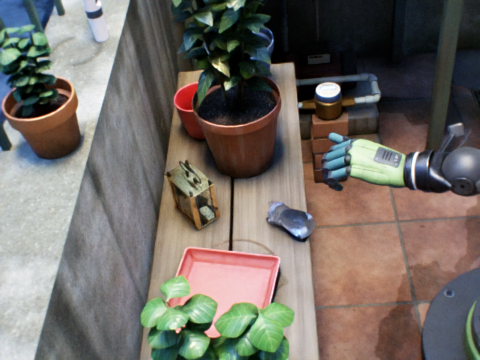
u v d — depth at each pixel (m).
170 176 1.227
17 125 0.848
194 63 1.756
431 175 0.938
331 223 2.010
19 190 0.868
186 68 1.840
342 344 1.705
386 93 2.441
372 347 1.689
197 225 1.238
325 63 2.167
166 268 1.190
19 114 0.892
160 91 1.444
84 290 0.848
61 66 1.077
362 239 1.951
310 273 1.144
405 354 1.664
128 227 1.090
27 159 0.913
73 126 0.890
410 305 1.766
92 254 0.891
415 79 2.482
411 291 1.800
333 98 1.900
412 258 1.879
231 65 1.172
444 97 1.827
